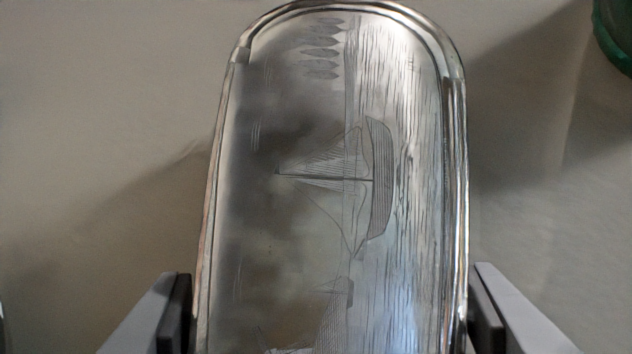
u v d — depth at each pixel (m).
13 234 0.221
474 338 0.186
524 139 0.229
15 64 0.238
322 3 0.208
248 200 0.190
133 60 0.238
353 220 0.189
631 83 0.235
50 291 0.215
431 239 0.187
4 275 0.217
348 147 0.195
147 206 0.223
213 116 0.232
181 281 0.196
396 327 0.180
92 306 0.214
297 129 0.196
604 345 0.210
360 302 0.182
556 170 0.226
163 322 0.176
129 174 0.226
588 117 0.232
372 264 0.185
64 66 0.238
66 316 0.213
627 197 0.224
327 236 0.187
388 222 0.188
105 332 0.212
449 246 0.187
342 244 0.187
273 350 0.179
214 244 0.187
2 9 0.244
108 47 0.240
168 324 0.175
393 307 0.182
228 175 0.193
